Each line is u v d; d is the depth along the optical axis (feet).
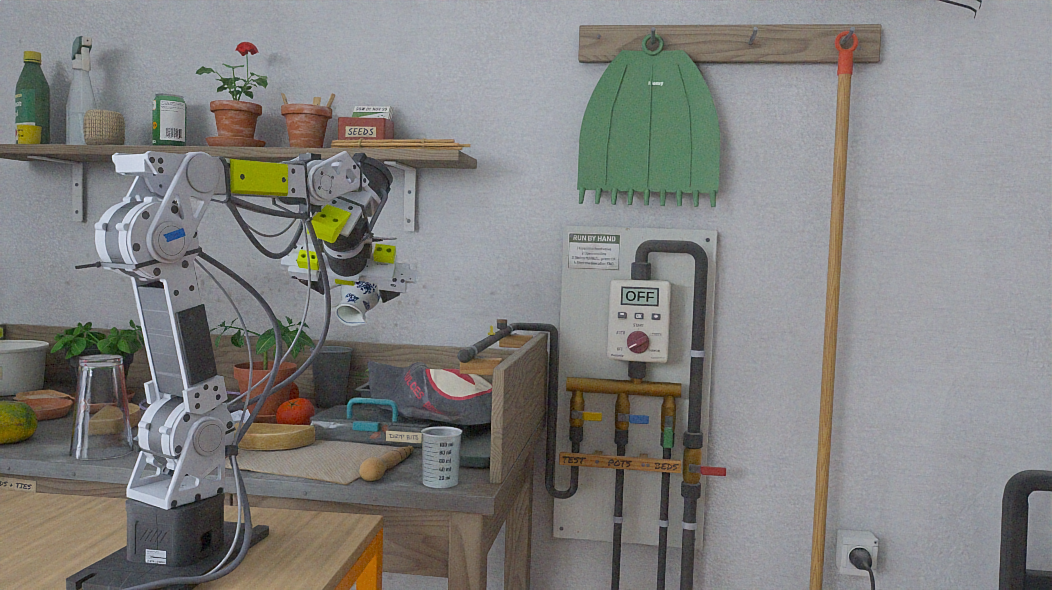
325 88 5.643
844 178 4.968
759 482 5.377
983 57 5.023
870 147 5.156
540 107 5.438
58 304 6.045
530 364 4.613
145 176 2.984
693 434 5.189
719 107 5.274
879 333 5.213
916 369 5.196
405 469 3.997
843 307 5.237
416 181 5.589
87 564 3.014
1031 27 4.971
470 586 3.748
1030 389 5.094
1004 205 5.059
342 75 5.620
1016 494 4.580
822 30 5.069
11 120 6.004
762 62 5.170
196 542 2.978
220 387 3.071
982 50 5.022
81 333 5.328
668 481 5.271
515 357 4.157
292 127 5.273
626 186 5.246
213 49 5.743
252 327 5.821
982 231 5.085
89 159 5.656
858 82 5.136
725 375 5.371
